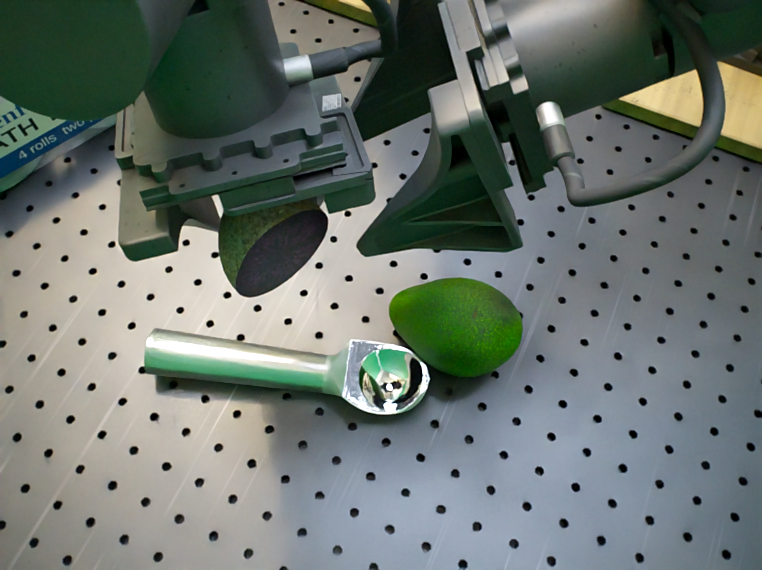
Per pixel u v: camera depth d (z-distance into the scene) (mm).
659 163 576
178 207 303
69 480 461
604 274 532
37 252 531
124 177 304
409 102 368
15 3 170
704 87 239
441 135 247
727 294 526
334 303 519
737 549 449
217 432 476
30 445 470
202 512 453
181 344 468
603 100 293
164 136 279
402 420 481
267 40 265
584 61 275
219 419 479
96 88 185
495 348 435
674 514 458
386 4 261
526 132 288
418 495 460
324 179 275
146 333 505
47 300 515
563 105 289
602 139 585
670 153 580
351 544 447
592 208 556
